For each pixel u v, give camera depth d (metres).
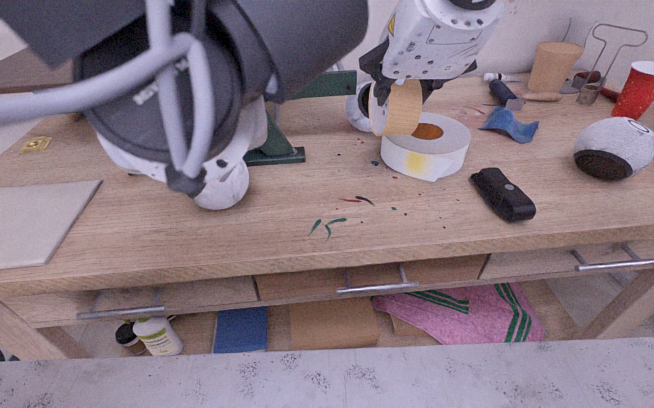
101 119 0.110
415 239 0.483
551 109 0.782
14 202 0.563
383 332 1.024
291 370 0.338
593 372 0.328
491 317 1.033
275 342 1.010
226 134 0.123
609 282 1.368
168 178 0.122
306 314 0.999
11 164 0.668
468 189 0.566
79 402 0.321
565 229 0.489
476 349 0.348
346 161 0.641
